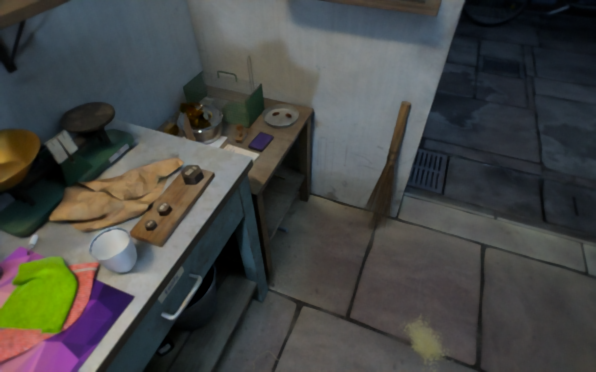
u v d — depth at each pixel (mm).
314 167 1881
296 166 1931
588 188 2067
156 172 940
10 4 711
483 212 1938
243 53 1541
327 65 1425
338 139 1678
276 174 1847
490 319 1521
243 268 1497
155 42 1364
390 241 1809
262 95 1504
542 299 1583
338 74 1434
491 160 2235
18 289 716
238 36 1490
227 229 1003
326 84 1489
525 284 1635
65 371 611
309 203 1993
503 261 1721
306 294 1608
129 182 883
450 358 1417
